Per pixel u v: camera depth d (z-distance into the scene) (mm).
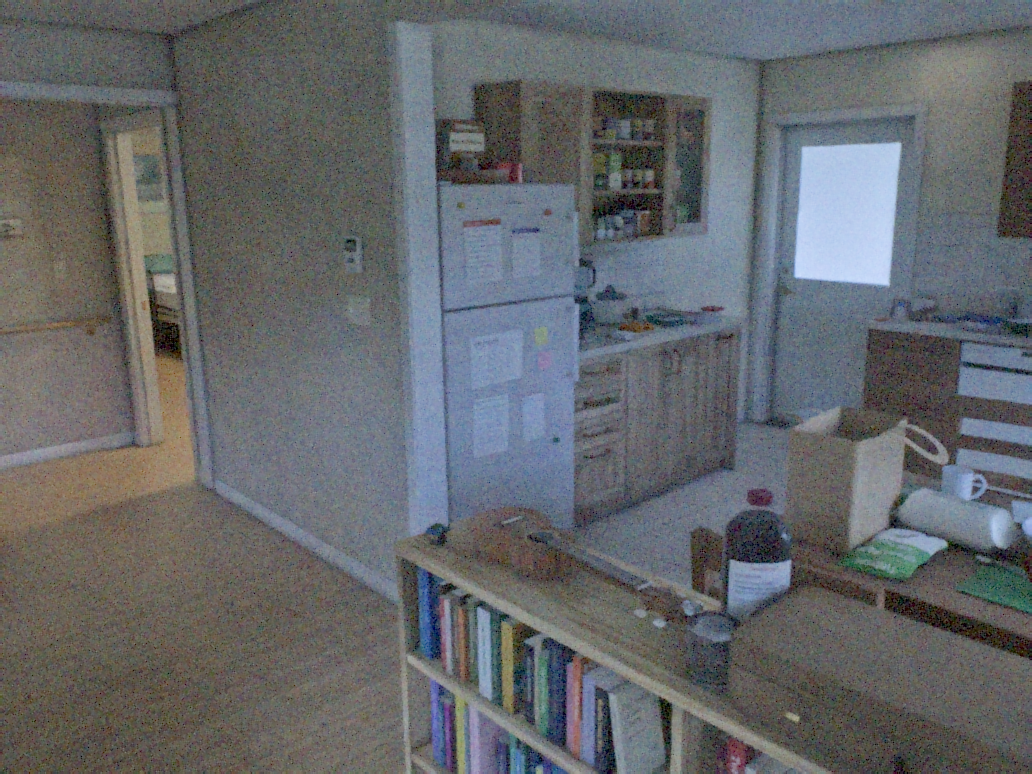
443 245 3241
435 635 1929
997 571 2045
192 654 3157
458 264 3302
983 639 1873
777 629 1291
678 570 3779
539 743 1640
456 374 3383
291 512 4155
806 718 1175
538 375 3688
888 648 1234
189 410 4924
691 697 1320
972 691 1128
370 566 3652
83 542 4177
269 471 4269
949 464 2964
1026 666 1183
